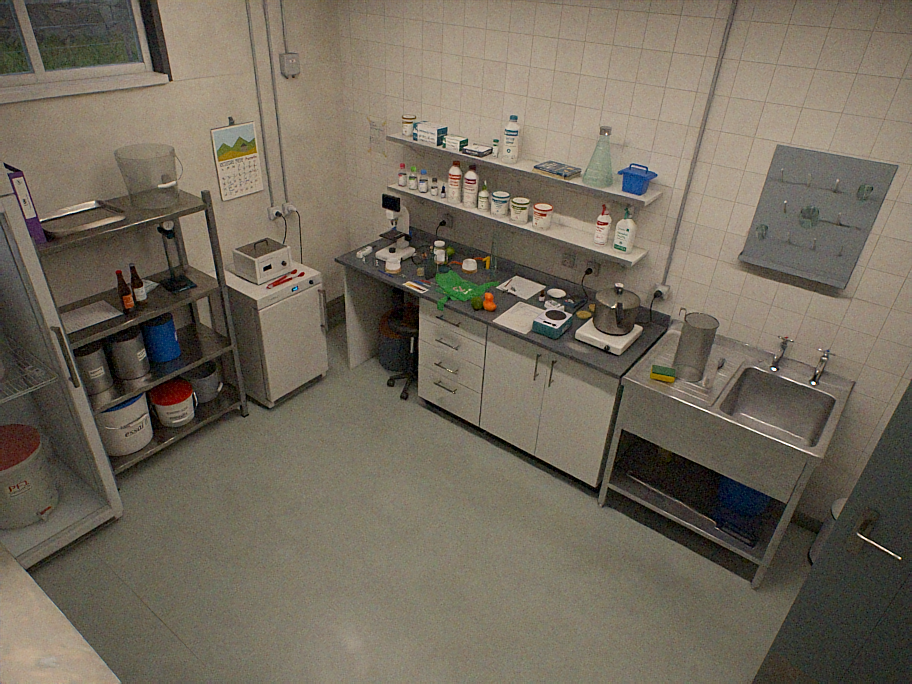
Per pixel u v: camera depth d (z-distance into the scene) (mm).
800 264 2931
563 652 2805
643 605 3021
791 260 2947
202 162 3643
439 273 3934
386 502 3505
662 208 3234
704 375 3103
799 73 2649
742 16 2691
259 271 3769
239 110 3713
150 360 3607
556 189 3567
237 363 3863
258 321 3749
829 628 2337
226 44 3509
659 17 2887
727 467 2909
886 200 2643
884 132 2556
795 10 2573
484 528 3376
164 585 3017
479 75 3577
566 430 3479
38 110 2914
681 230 3220
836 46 2539
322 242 4627
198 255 3839
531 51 3329
